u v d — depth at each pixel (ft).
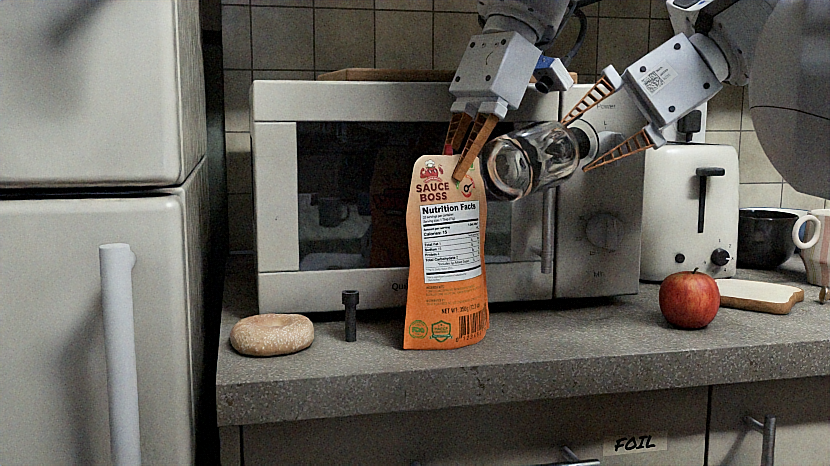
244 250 4.144
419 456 2.502
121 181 2.030
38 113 1.955
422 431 2.491
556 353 2.473
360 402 2.290
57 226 2.006
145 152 2.027
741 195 4.777
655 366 2.497
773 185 4.817
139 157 2.025
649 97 2.490
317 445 2.418
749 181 4.775
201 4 3.765
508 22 2.516
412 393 2.322
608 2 4.394
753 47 2.405
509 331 2.716
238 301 3.126
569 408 2.599
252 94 2.691
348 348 2.517
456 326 2.502
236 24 3.962
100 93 1.981
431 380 2.330
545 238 2.786
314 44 4.064
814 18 0.904
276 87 2.631
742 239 3.751
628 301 3.149
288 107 2.650
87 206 2.020
